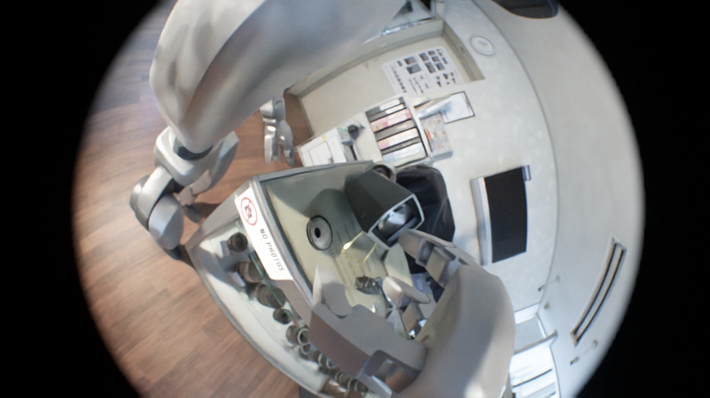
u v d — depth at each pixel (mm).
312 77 1507
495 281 64
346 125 1220
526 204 1020
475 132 1129
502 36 590
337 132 1210
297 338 478
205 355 384
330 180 271
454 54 1084
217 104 80
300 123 1746
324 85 1685
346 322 64
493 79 876
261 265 464
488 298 52
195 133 94
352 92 1617
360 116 1682
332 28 60
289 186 185
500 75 825
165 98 51
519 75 720
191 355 312
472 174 1249
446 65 1173
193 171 185
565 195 752
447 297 70
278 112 339
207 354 398
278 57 67
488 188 1144
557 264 907
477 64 881
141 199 111
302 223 190
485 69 869
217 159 302
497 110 975
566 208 756
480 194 1190
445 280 104
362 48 1226
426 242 137
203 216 686
